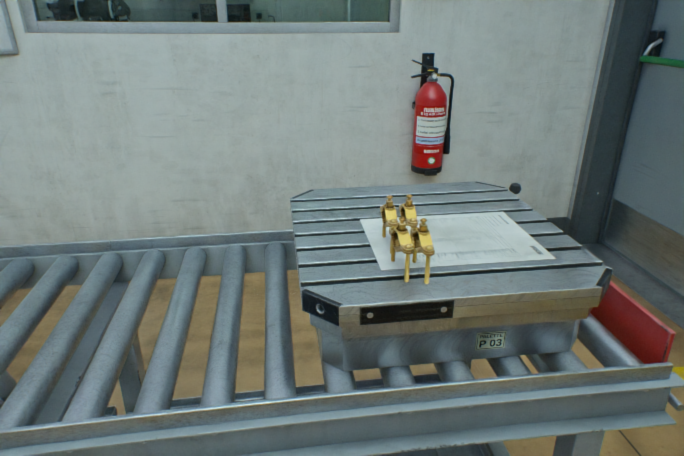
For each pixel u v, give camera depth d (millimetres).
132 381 1301
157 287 2412
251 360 1921
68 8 3234
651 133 2424
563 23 2460
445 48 2427
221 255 1247
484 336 821
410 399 752
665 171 2352
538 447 1554
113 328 920
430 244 772
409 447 775
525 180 2761
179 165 2470
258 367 1884
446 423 797
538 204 2831
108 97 2307
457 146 2630
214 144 2453
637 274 2522
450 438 791
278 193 2595
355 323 741
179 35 2247
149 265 1139
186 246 1234
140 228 2568
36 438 686
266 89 2386
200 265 1160
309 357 1936
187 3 5780
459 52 2444
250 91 2380
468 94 2530
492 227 977
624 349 865
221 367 820
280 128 2467
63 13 3230
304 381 1815
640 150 2500
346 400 736
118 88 2298
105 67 2258
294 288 2400
